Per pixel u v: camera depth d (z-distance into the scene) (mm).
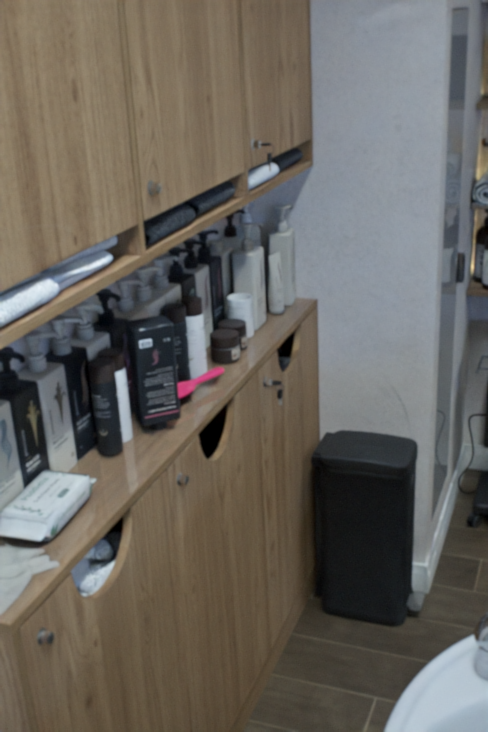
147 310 1961
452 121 2494
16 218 1210
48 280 1318
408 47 2286
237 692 2296
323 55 2372
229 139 1899
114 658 1607
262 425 2276
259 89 2039
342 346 2681
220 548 2072
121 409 1777
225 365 2185
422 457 2727
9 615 1300
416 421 2687
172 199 1665
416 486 2773
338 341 2680
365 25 2304
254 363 2188
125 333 1863
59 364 1644
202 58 1729
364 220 2506
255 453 2245
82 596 1473
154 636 1765
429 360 2597
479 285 3228
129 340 1781
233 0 1845
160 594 1773
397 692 2482
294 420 2544
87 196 1378
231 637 2208
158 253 1631
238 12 1877
